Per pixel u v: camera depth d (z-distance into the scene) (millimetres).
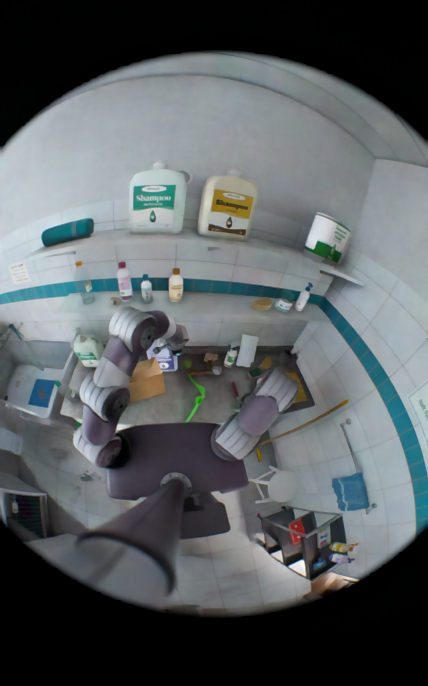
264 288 914
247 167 450
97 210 466
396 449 346
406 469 231
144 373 802
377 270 565
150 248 662
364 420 606
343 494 476
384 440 438
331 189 494
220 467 387
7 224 252
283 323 1151
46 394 926
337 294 879
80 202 412
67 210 406
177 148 358
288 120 242
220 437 347
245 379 1124
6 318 629
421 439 231
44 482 587
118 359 280
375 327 615
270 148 375
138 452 375
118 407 276
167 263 732
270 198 560
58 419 690
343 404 763
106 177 376
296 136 307
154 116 212
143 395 869
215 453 417
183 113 225
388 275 503
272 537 660
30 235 387
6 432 551
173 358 976
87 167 303
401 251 396
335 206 563
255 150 387
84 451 235
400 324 463
